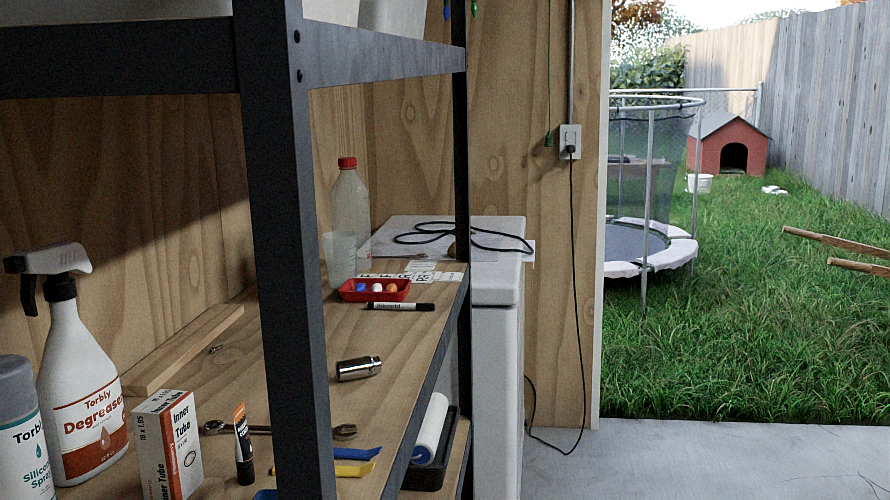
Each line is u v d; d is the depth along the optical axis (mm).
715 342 3494
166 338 1209
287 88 471
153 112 1161
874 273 2962
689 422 2784
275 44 465
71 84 491
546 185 2538
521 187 2551
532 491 2361
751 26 9389
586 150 2491
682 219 5838
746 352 3353
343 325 1279
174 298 1235
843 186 6469
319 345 538
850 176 6322
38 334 896
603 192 2520
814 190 6909
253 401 993
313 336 523
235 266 1483
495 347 1773
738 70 10011
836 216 5851
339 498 765
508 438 1832
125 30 477
